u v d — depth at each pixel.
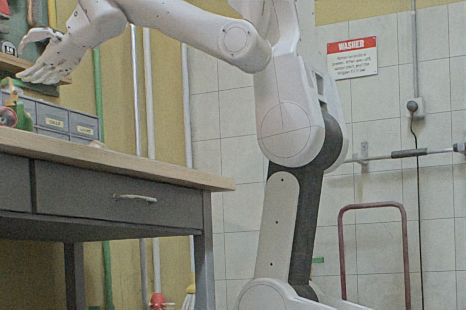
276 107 1.715
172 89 3.116
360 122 2.941
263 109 1.726
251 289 1.755
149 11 1.592
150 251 2.962
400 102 2.879
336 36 2.963
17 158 1.614
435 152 2.775
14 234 2.049
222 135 3.167
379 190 2.925
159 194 2.065
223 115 3.161
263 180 3.106
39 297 2.434
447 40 2.803
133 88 2.745
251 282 1.755
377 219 2.933
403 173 2.887
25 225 1.806
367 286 2.959
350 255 2.980
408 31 2.856
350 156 2.962
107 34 1.636
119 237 2.279
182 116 3.177
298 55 1.713
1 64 2.234
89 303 2.644
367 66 2.915
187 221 2.183
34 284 2.416
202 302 2.281
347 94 2.956
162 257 3.032
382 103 2.905
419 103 2.805
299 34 1.737
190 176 2.106
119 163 1.832
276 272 1.769
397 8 2.868
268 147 1.726
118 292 2.785
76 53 1.679
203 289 2.278
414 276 2.888
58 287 2.511
